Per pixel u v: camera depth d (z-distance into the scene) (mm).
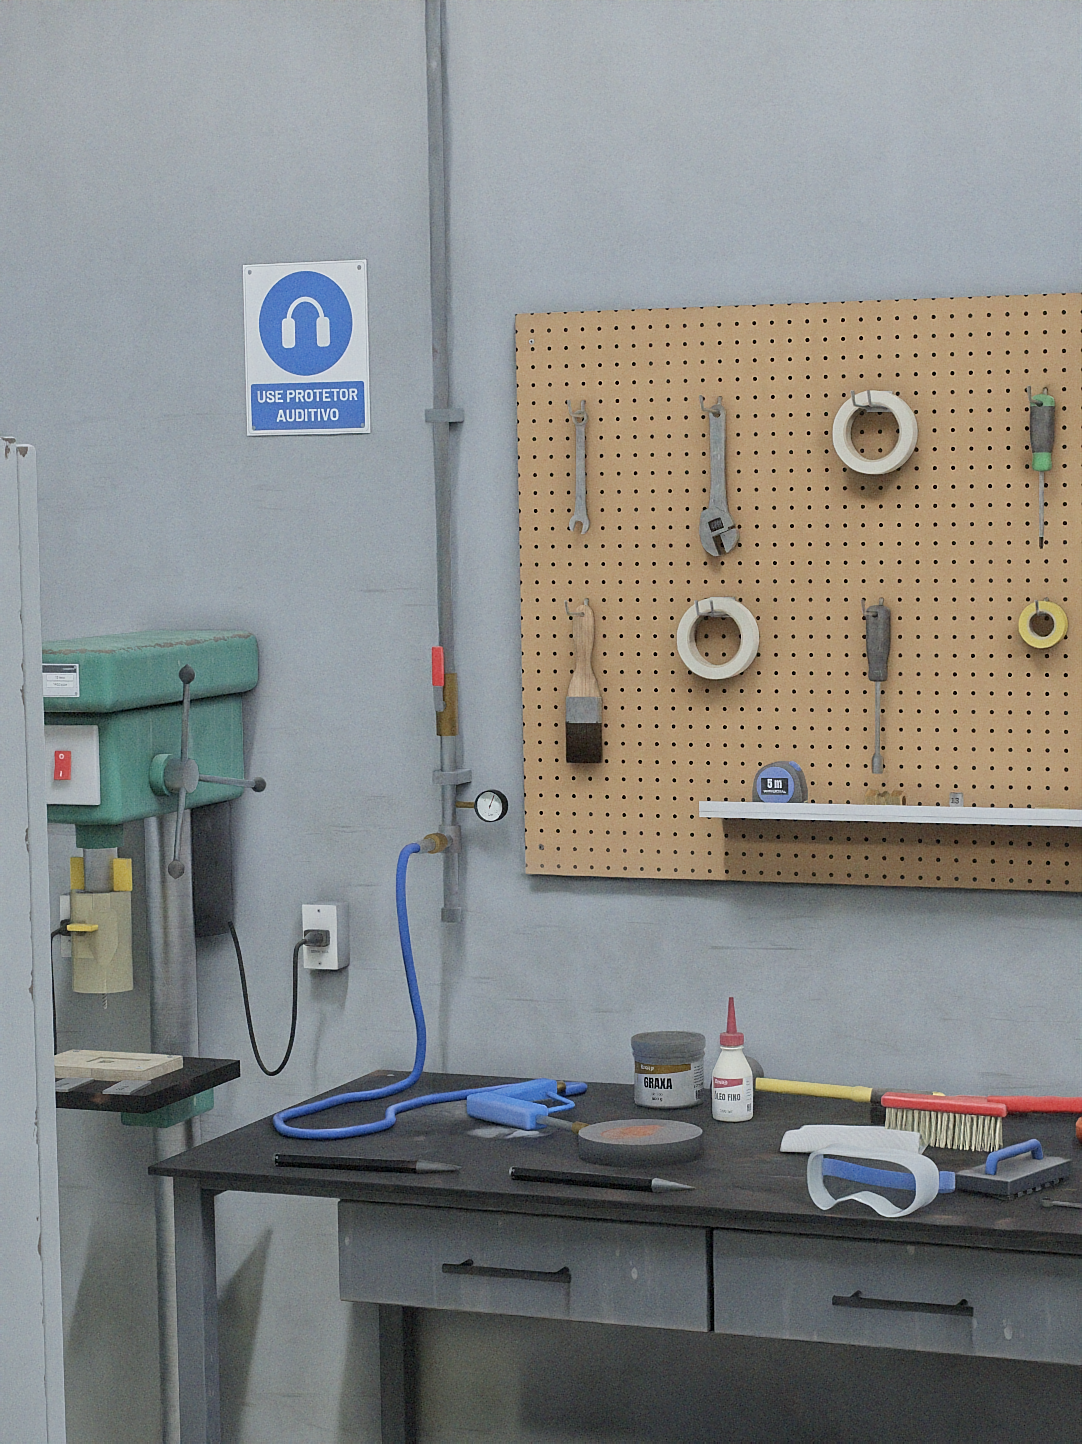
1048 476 4336
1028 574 4357
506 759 4689
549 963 4689
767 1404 4617
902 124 4395
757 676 4512
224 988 4893
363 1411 4862
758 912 4563
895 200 4407
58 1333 1437
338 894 4808
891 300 4398
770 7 4451
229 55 4765
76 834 4560
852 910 4511
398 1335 4758
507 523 4659
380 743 4762
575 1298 3978
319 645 4787
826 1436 4588
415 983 4555
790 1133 4176
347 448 4744
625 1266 3950
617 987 4653
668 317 4519
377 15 4671
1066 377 4316
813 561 4469
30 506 1406
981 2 4341
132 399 4871
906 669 4431
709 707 4543
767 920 4559
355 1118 4439
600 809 4617
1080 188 4311
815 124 4440
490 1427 4785
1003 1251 3772
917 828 4443
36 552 1411
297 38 4721
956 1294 3795
